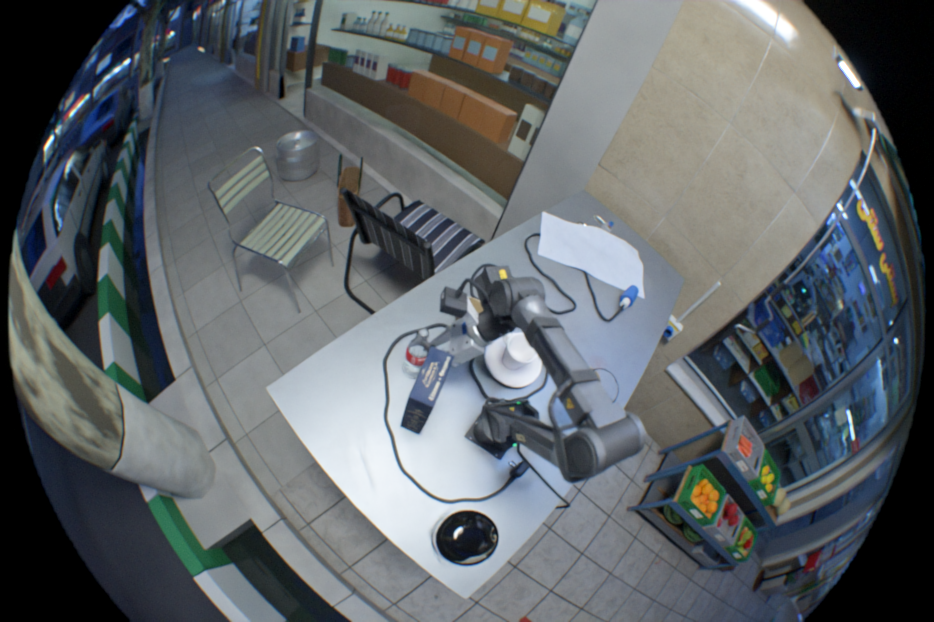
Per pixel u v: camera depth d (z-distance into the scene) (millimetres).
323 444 612
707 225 1135
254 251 1535
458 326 654
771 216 856
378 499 579
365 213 1470
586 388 381
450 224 2023
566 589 1311
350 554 1231
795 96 432
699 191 1085
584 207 1349
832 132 343
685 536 1433
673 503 1316
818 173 540
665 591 1290
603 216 1356
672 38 727
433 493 615
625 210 1414
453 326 663
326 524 1290
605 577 1374
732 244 1077
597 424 342
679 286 1246
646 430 2015
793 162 637
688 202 1153
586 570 1399
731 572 1330
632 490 1756
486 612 1172
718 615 1006
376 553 1272
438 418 713
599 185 1441
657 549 1510
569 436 364
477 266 988
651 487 1680
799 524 1590
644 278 1191
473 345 600
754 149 772
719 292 1233
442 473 645
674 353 1589
